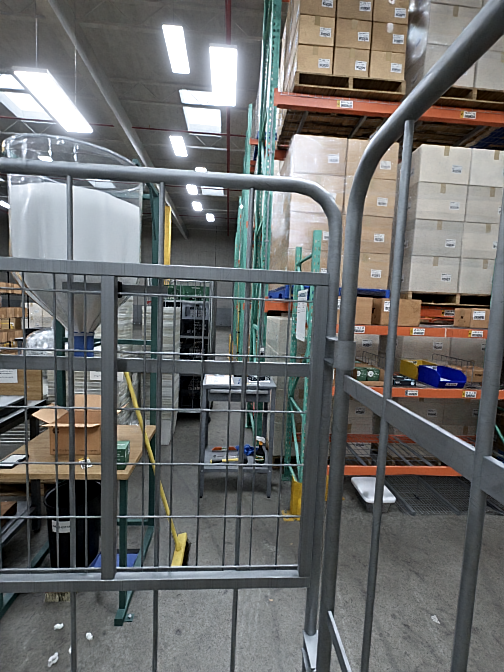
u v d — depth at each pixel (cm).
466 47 24.5
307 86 277.1
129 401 314.1
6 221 2243.7
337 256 55.4
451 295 309.8
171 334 335.7
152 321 202.3
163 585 56.1
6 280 2264.8
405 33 279.0
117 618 151.0
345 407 49.5
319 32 274.7
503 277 21.2
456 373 245.5
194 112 1100.2
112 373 52.1
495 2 21.5
